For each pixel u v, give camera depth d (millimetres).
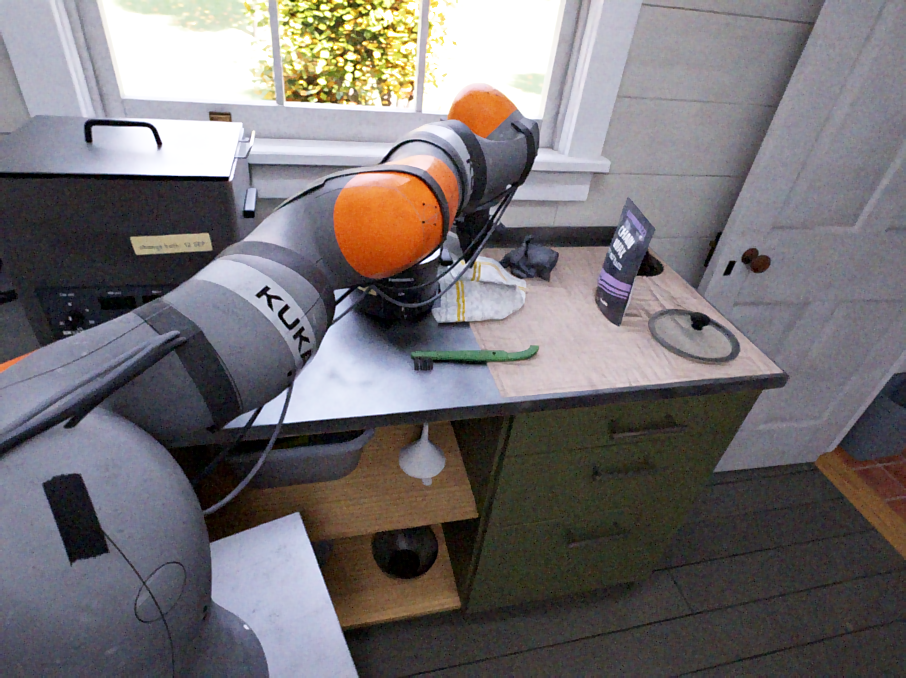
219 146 877
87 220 771
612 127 1290
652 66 1223
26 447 326
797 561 1787
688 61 1235
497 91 891
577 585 1481
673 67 1235
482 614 1533
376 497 1210
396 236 577
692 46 1216
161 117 1097
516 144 844
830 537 1883
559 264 1331
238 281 470
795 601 1670
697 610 1612
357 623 1363
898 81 1204
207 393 442
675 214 1490
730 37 1224
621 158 1346
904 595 1728
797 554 1809
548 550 1322
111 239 795
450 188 654
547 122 1294
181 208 791
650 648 1508
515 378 960
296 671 639
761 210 1343
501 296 1137
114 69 1030
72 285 823
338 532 1130
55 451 330
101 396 361
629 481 1215
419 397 895
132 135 875
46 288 815
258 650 630
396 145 716
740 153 1419
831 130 1250
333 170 1180
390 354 978
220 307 449
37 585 296
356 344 991
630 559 1460
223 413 468
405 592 1441
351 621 1365
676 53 1217
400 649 1435
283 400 856
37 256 785
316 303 512
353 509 1179
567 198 1361
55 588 300
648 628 1552
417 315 1088
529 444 1046
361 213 569
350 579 1453
